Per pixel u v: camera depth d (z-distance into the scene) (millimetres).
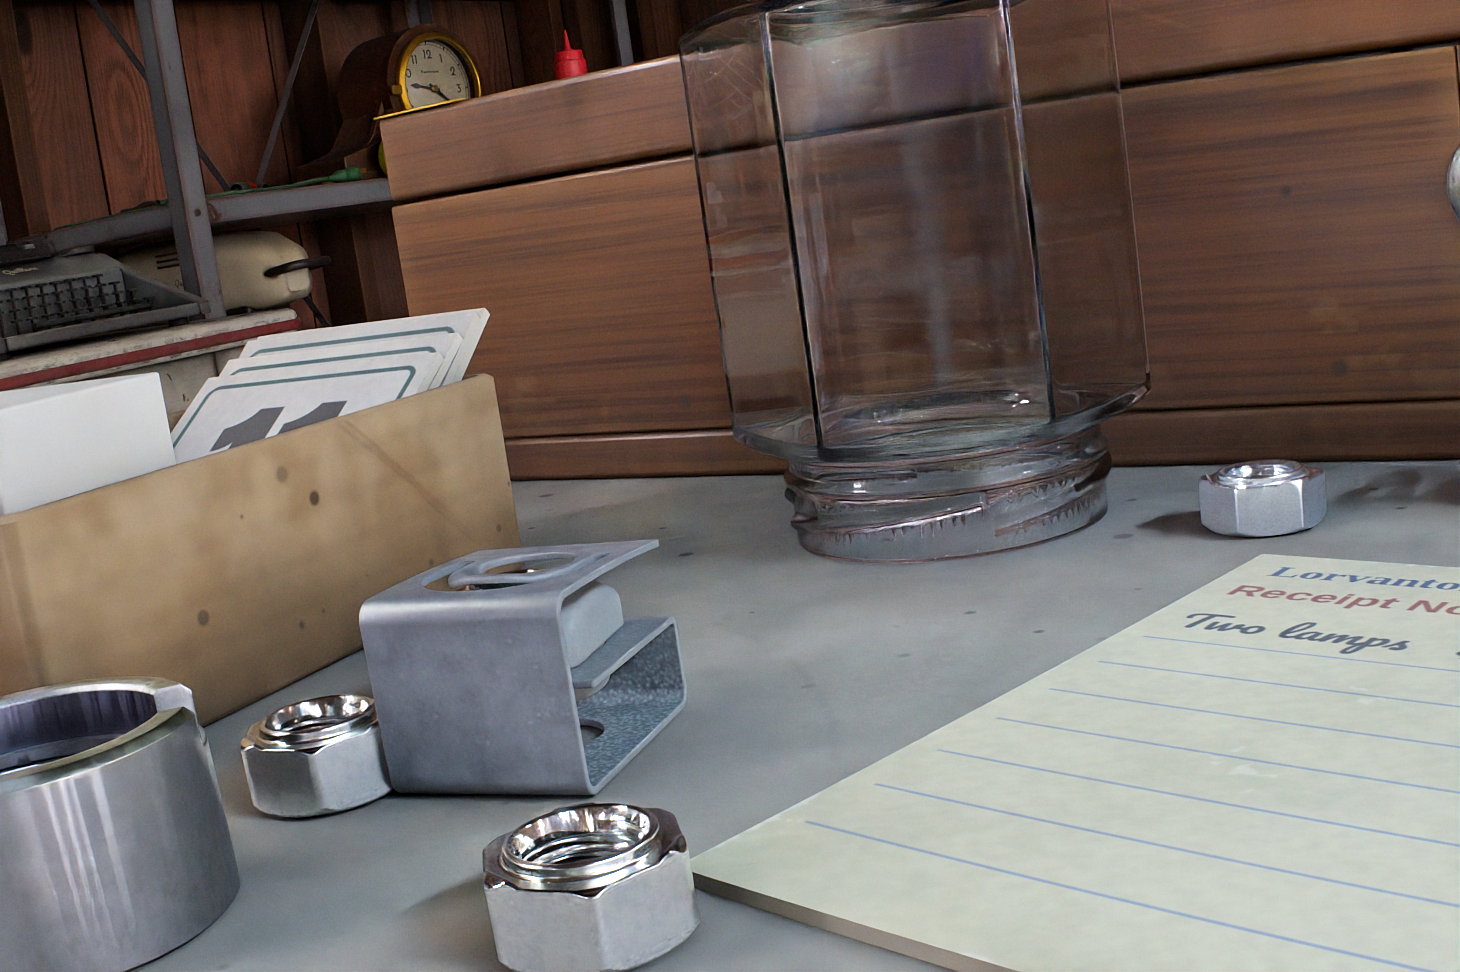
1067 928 133
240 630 242
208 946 157
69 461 221
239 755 220
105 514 219
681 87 365
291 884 171
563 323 401
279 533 251
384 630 187
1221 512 260
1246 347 307
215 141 2488
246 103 2539
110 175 2329
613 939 138
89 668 215
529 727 183
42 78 2227
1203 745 168
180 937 157
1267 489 254
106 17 2203
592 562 200
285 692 249
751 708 210
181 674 230
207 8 2470
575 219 391
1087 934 131
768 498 350
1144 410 323
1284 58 290
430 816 186
